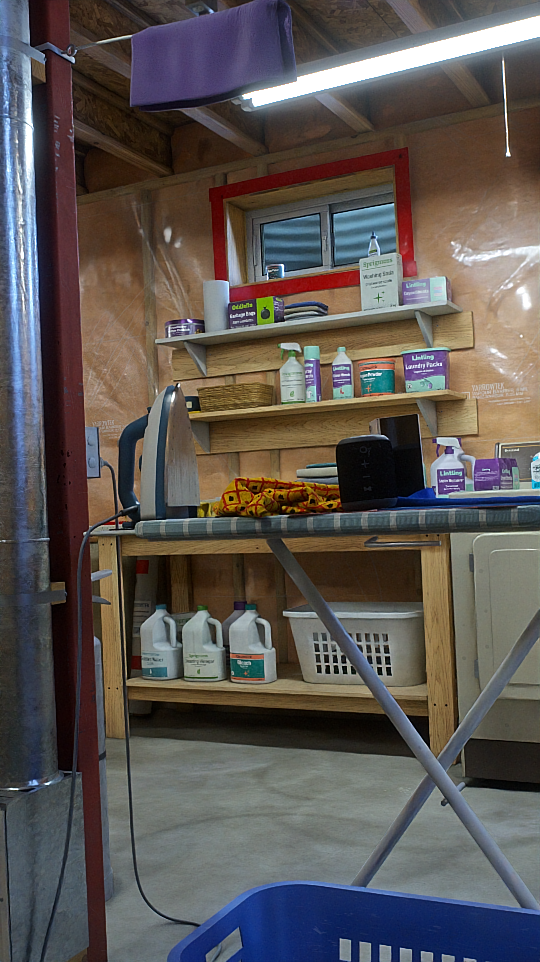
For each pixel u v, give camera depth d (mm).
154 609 4474
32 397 1806
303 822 2842
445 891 2292
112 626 4020
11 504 1774
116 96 4214
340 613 3651
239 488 1669
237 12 1774
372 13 3618
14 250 1793
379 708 3546
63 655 1916
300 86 3024
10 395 1780
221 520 1627
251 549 3778
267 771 3410
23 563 1778
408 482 1733
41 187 1940
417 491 1728
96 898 1935
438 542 1477
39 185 1942
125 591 4493
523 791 3043
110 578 4024
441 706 3404
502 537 3026
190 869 2507
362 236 4875
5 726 1764
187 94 1813
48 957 1749
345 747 3698
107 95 4156
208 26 1794
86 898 1850
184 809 3016
